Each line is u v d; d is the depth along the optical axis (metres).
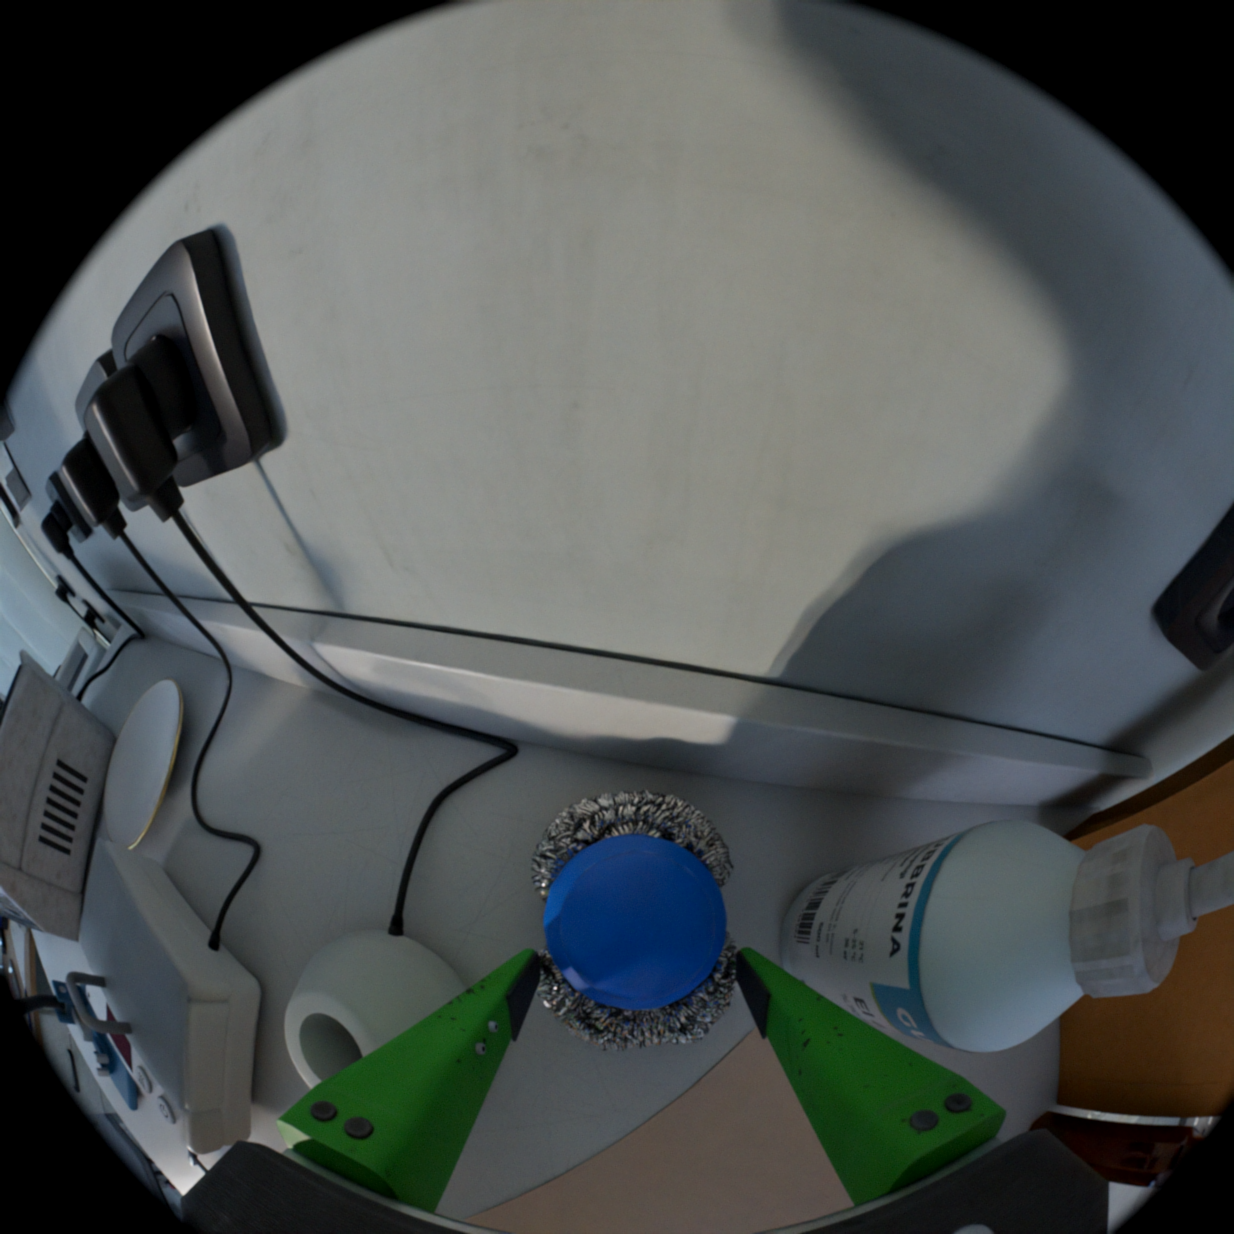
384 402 0.068
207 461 0.061
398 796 0.167
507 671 0.138
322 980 0.083
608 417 0.073
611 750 0.176
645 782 0.182
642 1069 0.115
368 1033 0.074
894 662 0.124
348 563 0.121
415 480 0.089
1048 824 0.173
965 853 0.071
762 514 0.088
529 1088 0.105
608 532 0.101
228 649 0.169
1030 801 0.173
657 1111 0.104
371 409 0.069
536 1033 0.120
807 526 0.088
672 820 0.133
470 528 0.104
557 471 0.086
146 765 0.133
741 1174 0.078
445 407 0.071
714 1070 0.115
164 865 0.110
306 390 0.060
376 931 0.122
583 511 0.096
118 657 0.180
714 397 0.066
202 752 0.154
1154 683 0.088
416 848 0.149
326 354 0.053
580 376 0.065
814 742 0.141
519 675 0.138
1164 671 0.080
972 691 0.128
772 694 0.141
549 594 0.125
